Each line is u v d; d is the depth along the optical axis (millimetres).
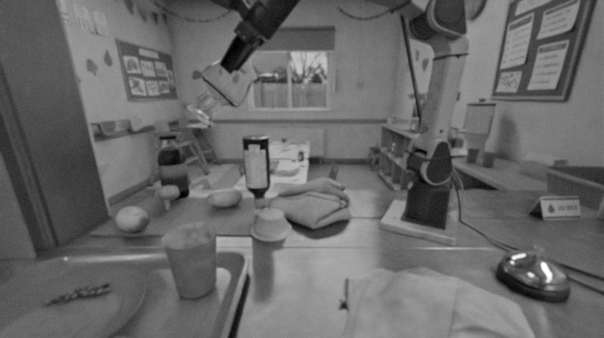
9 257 470
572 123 1383
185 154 4621
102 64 2822
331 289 391
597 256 472
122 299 366
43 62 480
